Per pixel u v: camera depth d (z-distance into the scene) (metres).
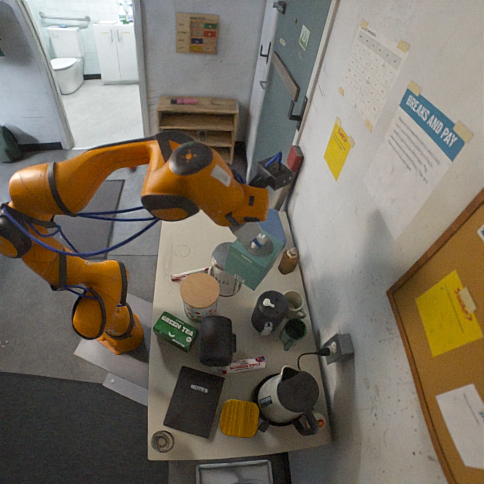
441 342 0.414
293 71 1.256
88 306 0.703
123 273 0.808
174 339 0.872
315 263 1.046
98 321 0.705
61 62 3.136
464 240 0.380
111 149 0.513
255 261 0.741
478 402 0.327
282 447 0.756
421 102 0.468
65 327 1.567
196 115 2.524
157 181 0.459
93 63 3.629
